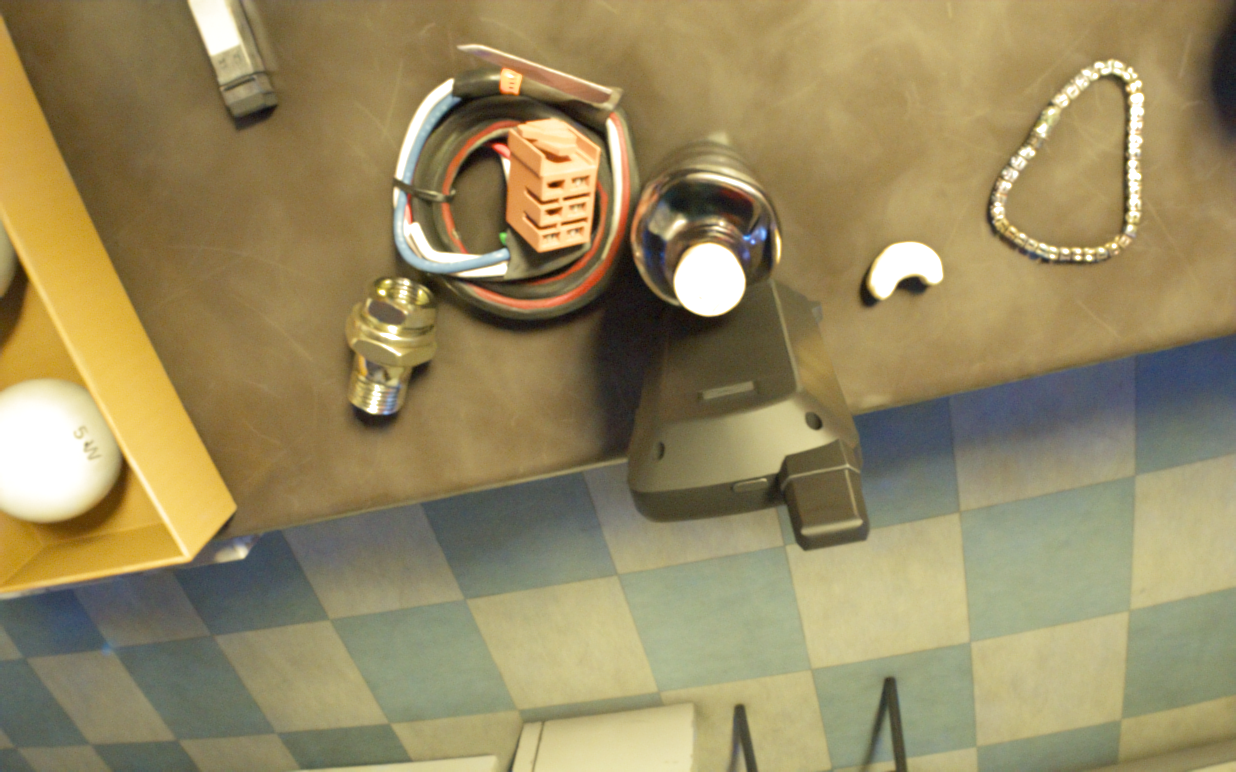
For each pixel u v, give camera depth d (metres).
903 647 1.420
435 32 0.248
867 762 1.562
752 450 0.175
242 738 1.735
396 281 0.279
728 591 1.400
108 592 1.576
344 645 1.558
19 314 0.305
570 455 0.312
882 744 1.536
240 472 0.333
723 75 0.245
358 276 0.288
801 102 0.247
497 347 0.295
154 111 0.267
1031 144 0.240
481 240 0.277
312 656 1.583
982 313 0.270
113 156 0.276
